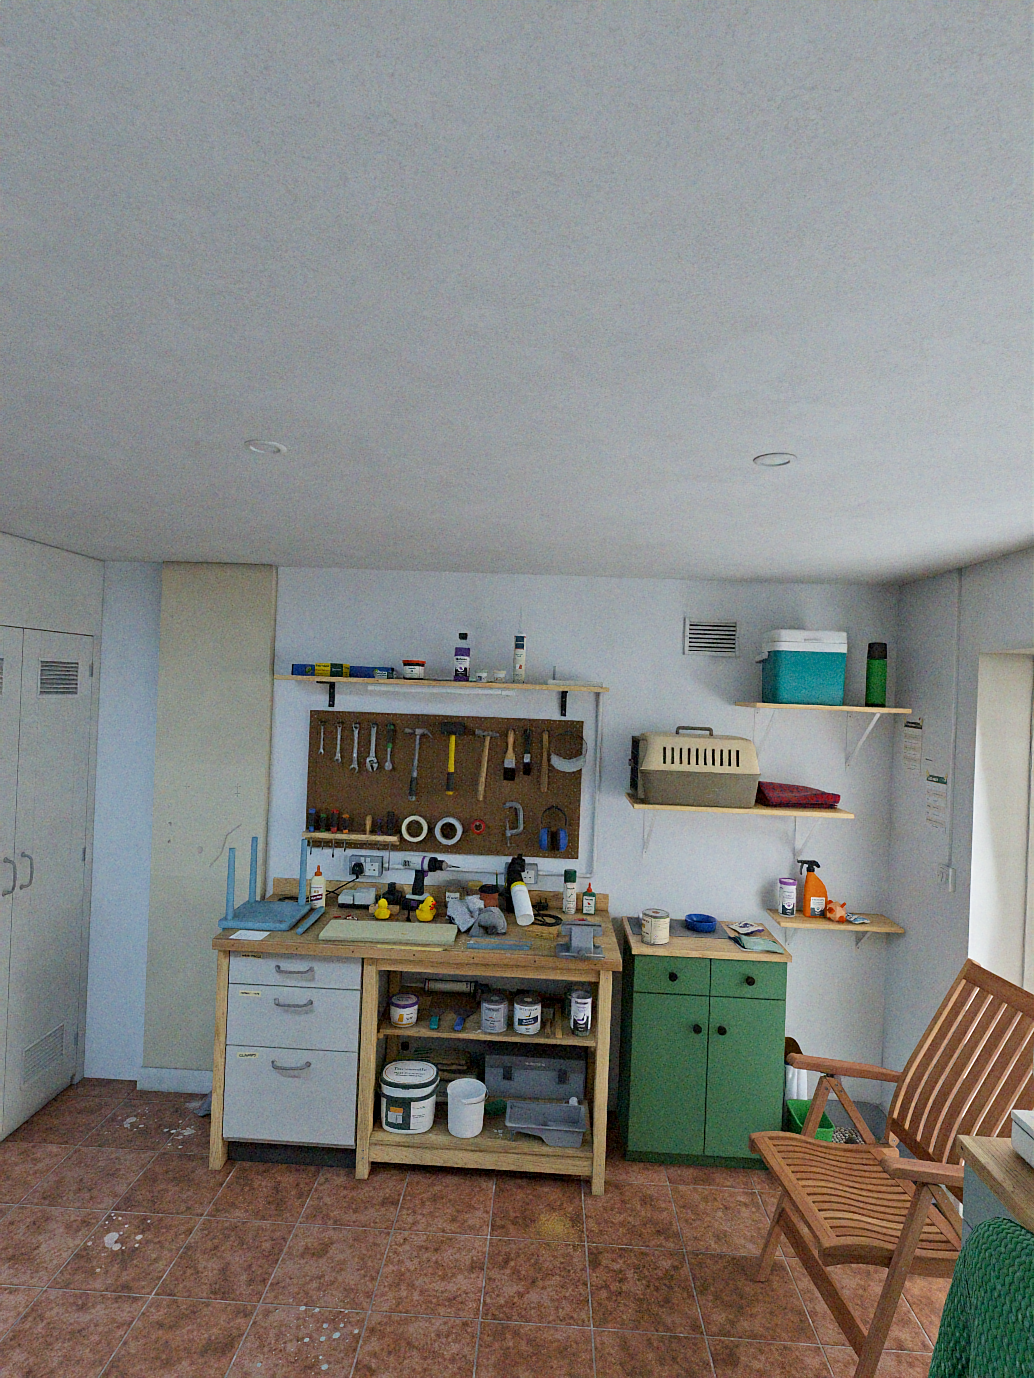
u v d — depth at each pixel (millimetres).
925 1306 2268
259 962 2763
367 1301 2207
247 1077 2763
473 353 1126
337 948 2695
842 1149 2328
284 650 3338
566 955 2560
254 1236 2446
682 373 1169
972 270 863
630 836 3270
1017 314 956
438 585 3311
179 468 1816
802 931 3237
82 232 855
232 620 3287
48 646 3014
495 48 588
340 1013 2750
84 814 3293
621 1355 2060
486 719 3273
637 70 603
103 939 3365
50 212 820
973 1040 2206
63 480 1974
